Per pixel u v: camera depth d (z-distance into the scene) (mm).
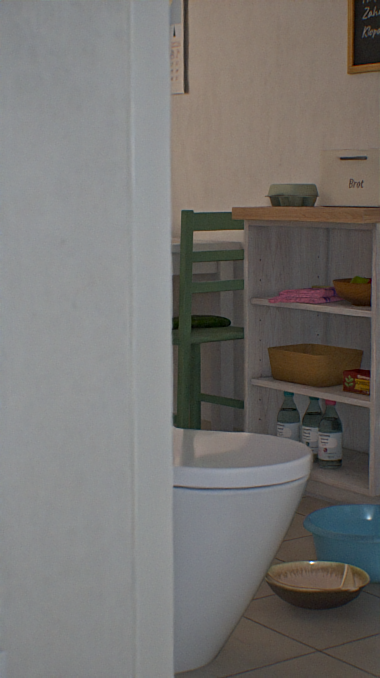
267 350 4009
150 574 1729
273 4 4285
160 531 1732
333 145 4087
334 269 4094
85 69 1614
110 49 1633
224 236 4612
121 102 1650
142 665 1736
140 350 1685
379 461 3532
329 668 2446
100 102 1632
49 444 1636
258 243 3947
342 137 4049
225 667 2455
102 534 1697
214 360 4572
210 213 4038
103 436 1683
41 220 1599
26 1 1557
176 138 4821
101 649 1713
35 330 1609
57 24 1585
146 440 1704
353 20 3951
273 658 2501
